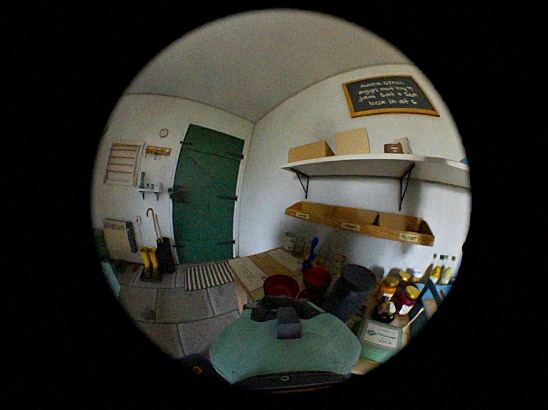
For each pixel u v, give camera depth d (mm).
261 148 1232
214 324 368
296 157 546
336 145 400
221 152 1237
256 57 359
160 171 696
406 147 210
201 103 829
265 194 1076
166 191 787
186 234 1008
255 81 664
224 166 1322
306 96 726
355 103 405
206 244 1196
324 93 579
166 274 596
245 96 887
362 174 432
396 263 254
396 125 254
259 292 282
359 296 94
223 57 280
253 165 1343
